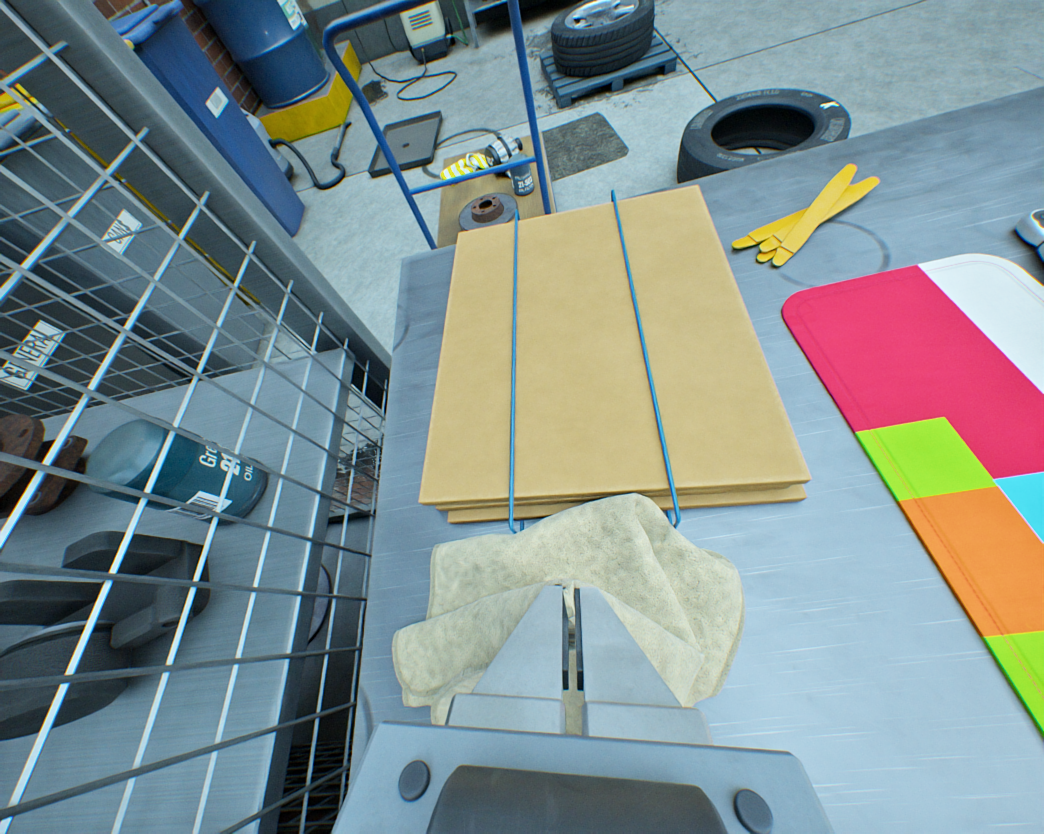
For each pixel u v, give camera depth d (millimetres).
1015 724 169
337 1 3251
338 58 944
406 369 355
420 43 3131
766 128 1746
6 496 434
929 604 195
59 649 288
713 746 79
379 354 552
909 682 183
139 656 352
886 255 303
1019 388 233
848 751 176
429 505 257
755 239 333
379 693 229
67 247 1130
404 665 221
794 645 198
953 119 362
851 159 365
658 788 65
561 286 322
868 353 265
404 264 437
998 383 237
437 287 404
